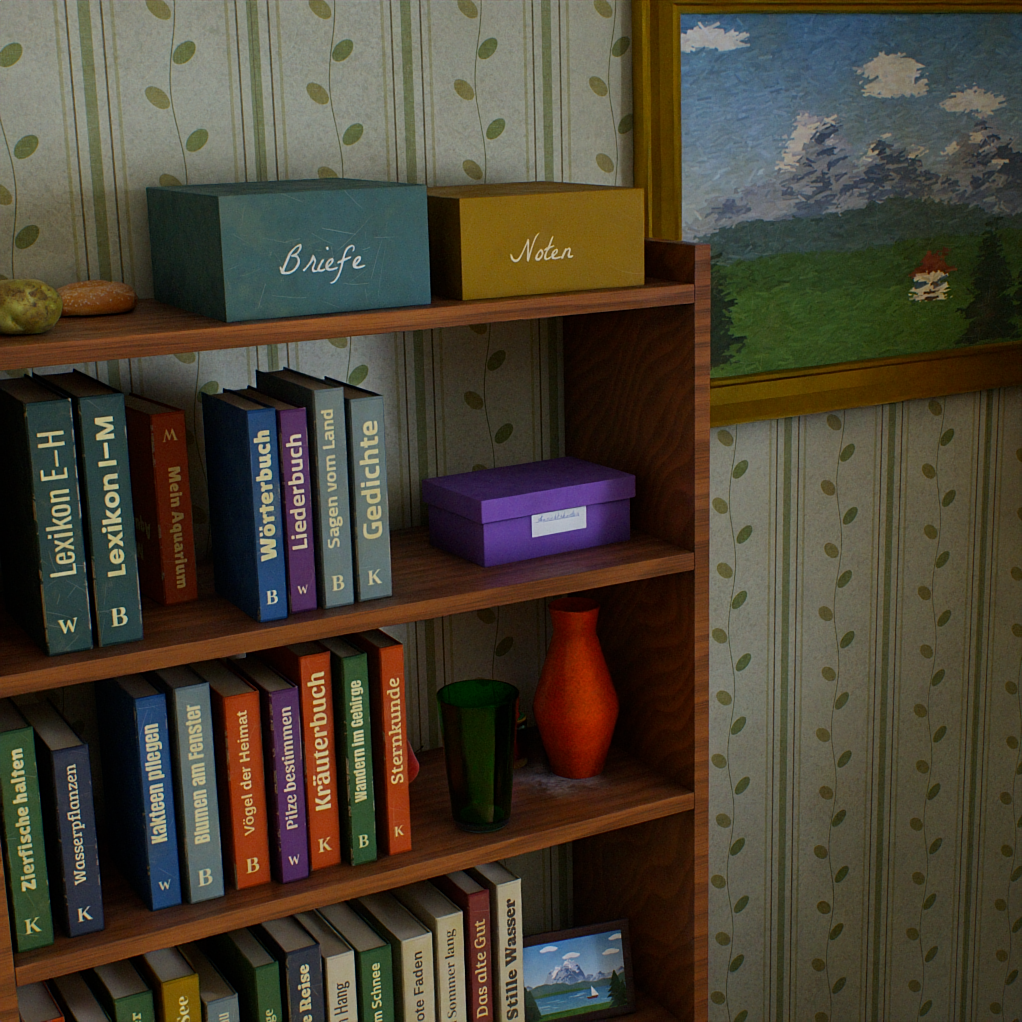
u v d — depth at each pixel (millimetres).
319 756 1706
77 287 1665
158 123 1737
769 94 2081
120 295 1631
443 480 1867
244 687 1678
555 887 2179
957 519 2390
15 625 1637
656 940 2019
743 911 2344
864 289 2210
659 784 1922
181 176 1760
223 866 1720
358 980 1777
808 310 2173
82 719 1827
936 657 2425
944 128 2223
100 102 1705
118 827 1725
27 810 1554
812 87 2110
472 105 1902
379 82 1844
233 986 1776
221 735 1663
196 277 1611
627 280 1749
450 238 1676
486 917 1845
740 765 2288
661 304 1746
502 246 1677
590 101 1973
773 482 2218
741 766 2289
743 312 2124
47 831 1622
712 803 2278
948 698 2453
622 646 1994
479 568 1790
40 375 1653
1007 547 2449
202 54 1745
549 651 1927
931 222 2243
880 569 2339
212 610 1668
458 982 1844
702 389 1793
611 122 1993
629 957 2007
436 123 1886
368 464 1656
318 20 1797
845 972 2464
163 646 1562
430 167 1893
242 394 1662
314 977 1733
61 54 1677
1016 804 2568
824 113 2126
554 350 2018
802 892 2391
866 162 2172
